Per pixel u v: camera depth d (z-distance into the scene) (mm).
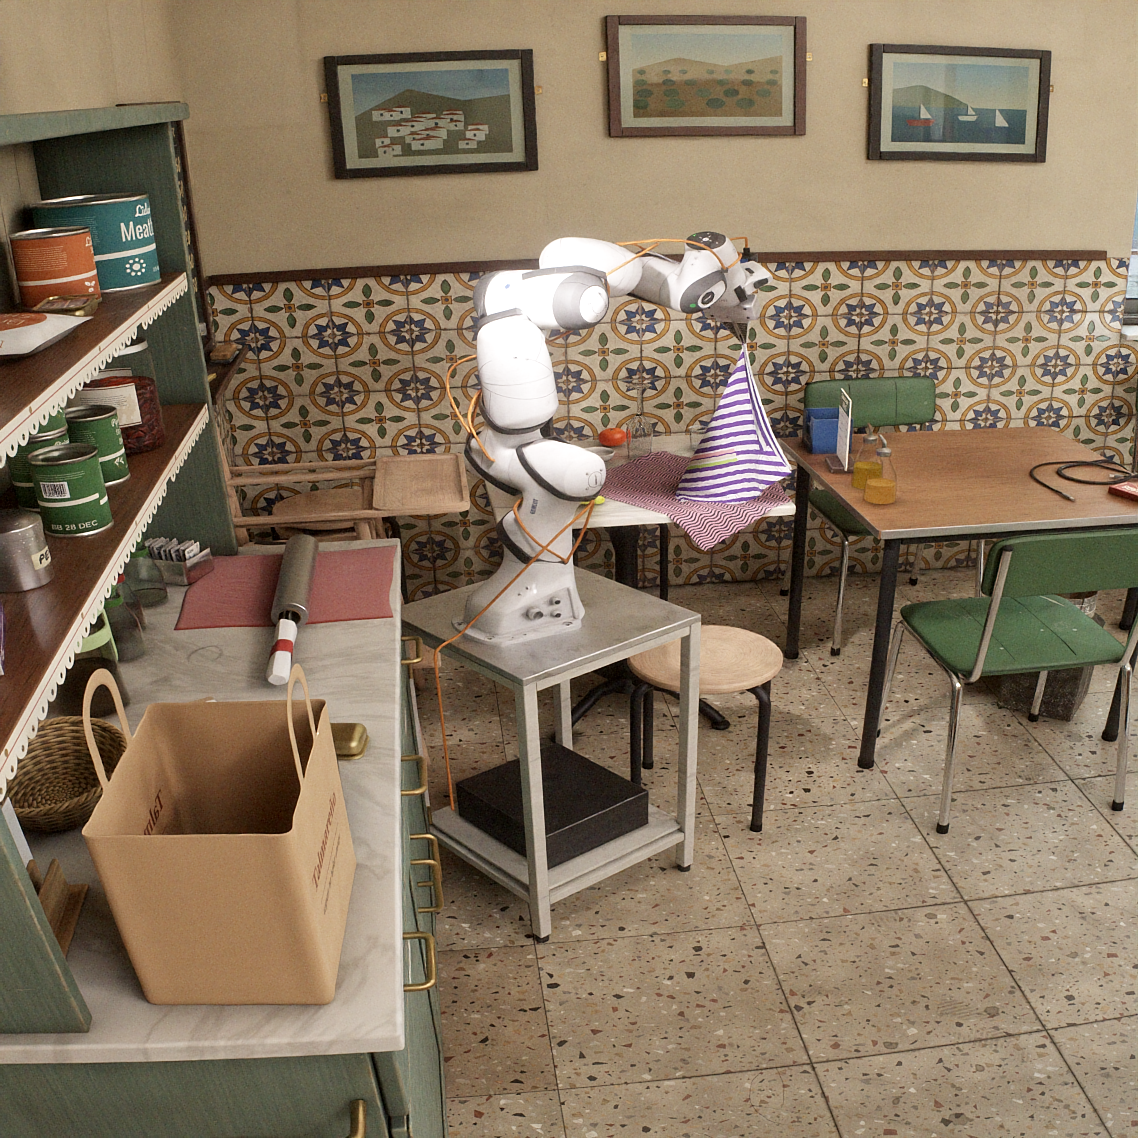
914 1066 1901
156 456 1637
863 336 3490
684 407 3546
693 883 2417
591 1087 1893
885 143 3202
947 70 3112
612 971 2171
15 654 1070
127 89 2375
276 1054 991
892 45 3056
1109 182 3319
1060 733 2911
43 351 1273
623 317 3393
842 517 3267
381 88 3008
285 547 1984
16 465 1407
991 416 3657
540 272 1886
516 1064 1948
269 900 959
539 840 2123
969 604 2711
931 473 2788
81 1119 1047
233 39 2913
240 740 1148
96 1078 1016
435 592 3765
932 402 3443
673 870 2461
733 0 2984
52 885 1118
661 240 2065
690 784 2337
